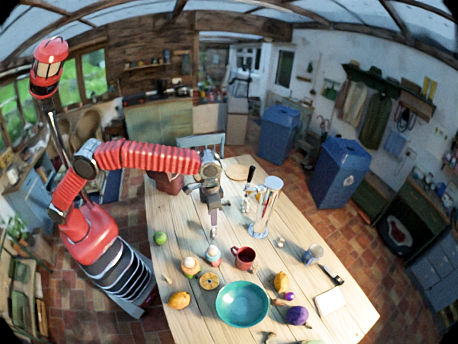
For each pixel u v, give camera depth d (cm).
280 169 261.5
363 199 188.9
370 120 174.8
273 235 83.1
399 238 140.0
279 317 49.3
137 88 235.1
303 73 281.3
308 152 285.5
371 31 121.6
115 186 201.4
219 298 52.3
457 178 64.5
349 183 168.8
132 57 199.4
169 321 45.1
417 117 113.3
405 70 106.2
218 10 196.5
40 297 53.1
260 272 66.6
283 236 82.7
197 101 295.9
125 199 187.0
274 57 355.5
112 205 176.1
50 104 37.5
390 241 138.5
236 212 94.3
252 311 51.0
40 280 67.2
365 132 184.7
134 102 209.7
